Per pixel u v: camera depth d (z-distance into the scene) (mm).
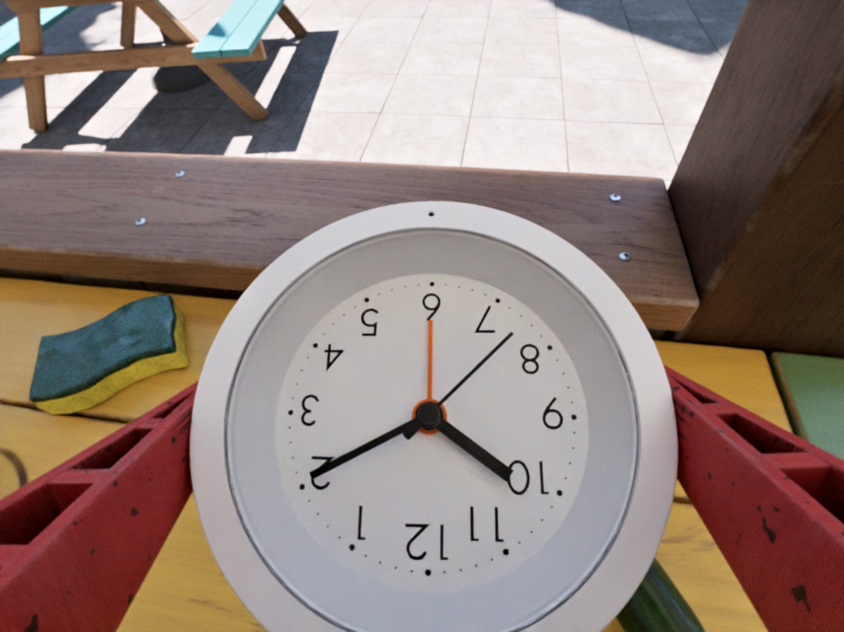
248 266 367
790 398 323
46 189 451
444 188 415
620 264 345
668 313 329
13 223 418
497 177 422
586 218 380
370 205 405
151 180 449
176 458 80
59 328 400
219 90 2845
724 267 299
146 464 72
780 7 254
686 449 78
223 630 252
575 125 2365
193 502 298
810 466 60
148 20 3804
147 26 3701
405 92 2690
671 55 2847
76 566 56
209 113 2661
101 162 477
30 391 329
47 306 417
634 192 399
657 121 2354
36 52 2287
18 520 61
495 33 3194
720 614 245
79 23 3875
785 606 56
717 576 256
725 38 2985
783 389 330
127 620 257
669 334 373
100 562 61
